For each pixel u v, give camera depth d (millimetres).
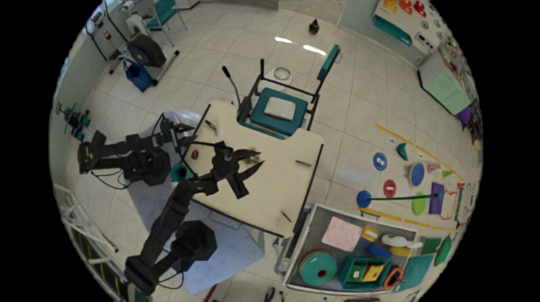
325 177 1724
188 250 552
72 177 1571
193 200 681
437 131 1937
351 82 2082
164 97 1964
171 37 2317
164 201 733
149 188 747
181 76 2058
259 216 682
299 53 2195
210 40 2260
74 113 1409
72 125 1355
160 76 2016
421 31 1490
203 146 757
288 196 708
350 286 643
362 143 1839
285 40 2269
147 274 264
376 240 767
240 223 675
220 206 689
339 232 788
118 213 1522
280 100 1376
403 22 1605
